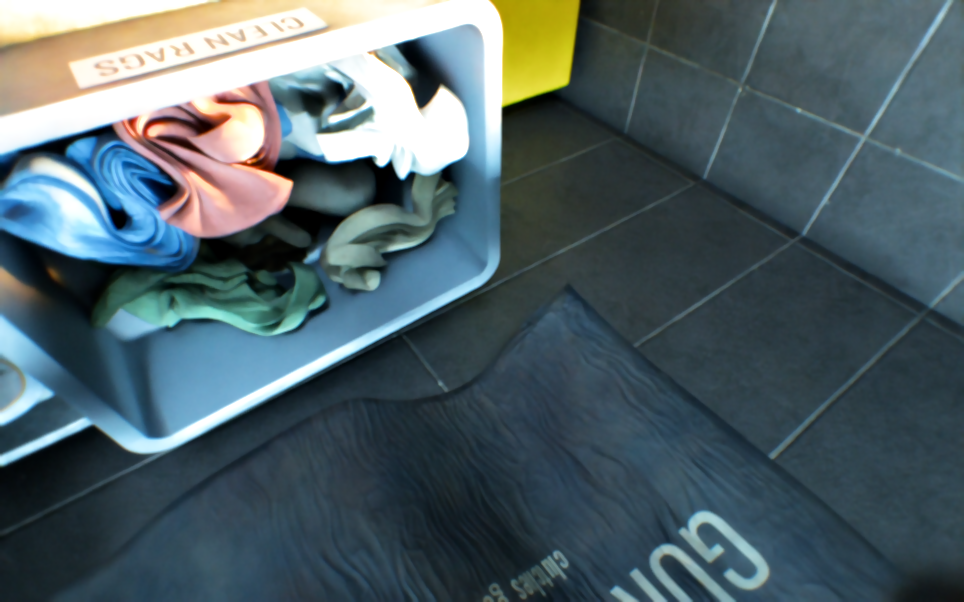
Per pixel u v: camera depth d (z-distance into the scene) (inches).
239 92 14.39
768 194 32.33
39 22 13.56
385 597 10.56
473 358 24.67
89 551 18.43
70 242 13.90
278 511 11.61
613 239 30.98
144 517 19.28
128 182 14.28
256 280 19.32
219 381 19.24
